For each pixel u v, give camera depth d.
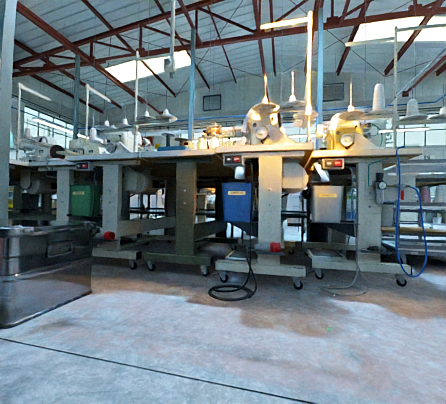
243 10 6.206
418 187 2.902
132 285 1.321
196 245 2.183
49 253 0.970
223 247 2.622
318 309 1.051
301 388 0.588
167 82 9.193
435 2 4.508
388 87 8.154
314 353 0.731
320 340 0.804
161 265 1.778
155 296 1.168
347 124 1.549
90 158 1.667
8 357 0.683
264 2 5.983
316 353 0.731
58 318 0.923
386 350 0.754
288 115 8.941
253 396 0.561
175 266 1.758
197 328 0.869
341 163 1.424
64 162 1.908
